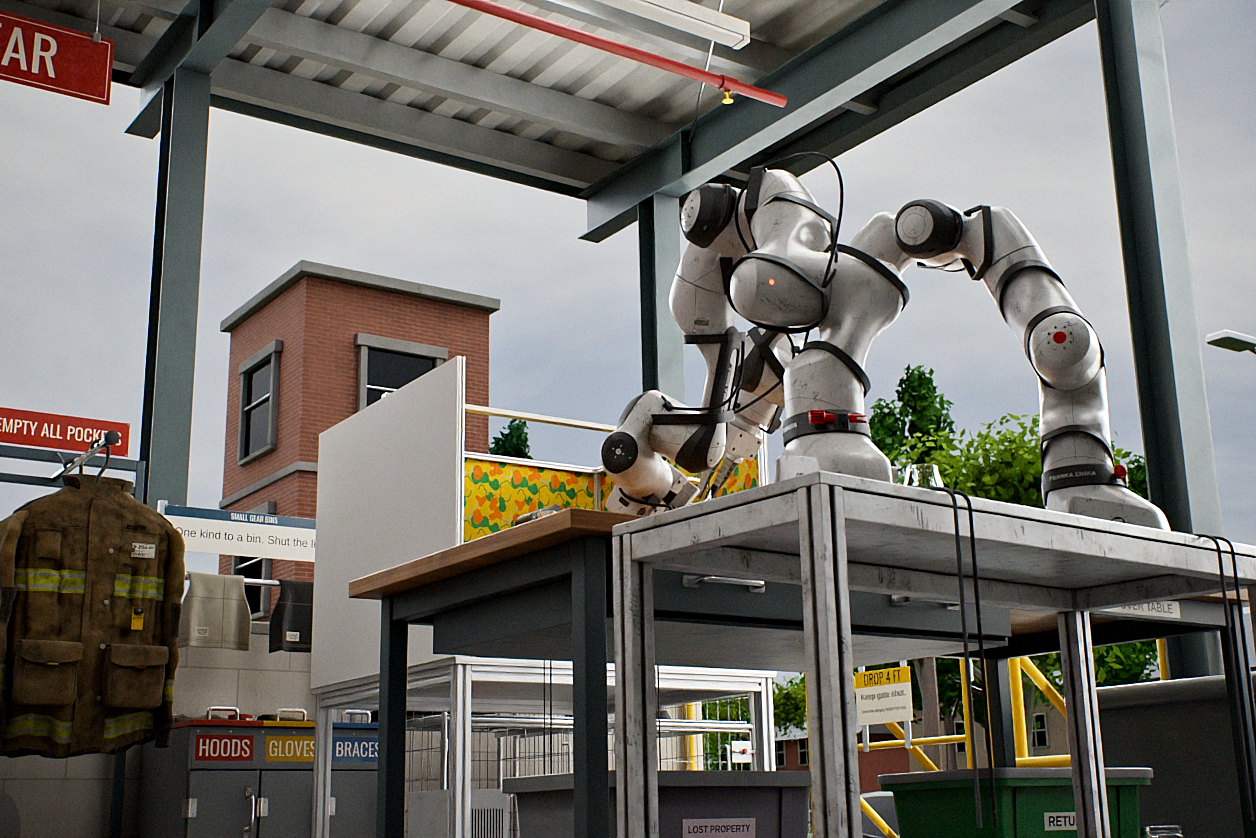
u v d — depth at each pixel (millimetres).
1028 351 2523
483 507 5519
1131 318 5148
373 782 5465
